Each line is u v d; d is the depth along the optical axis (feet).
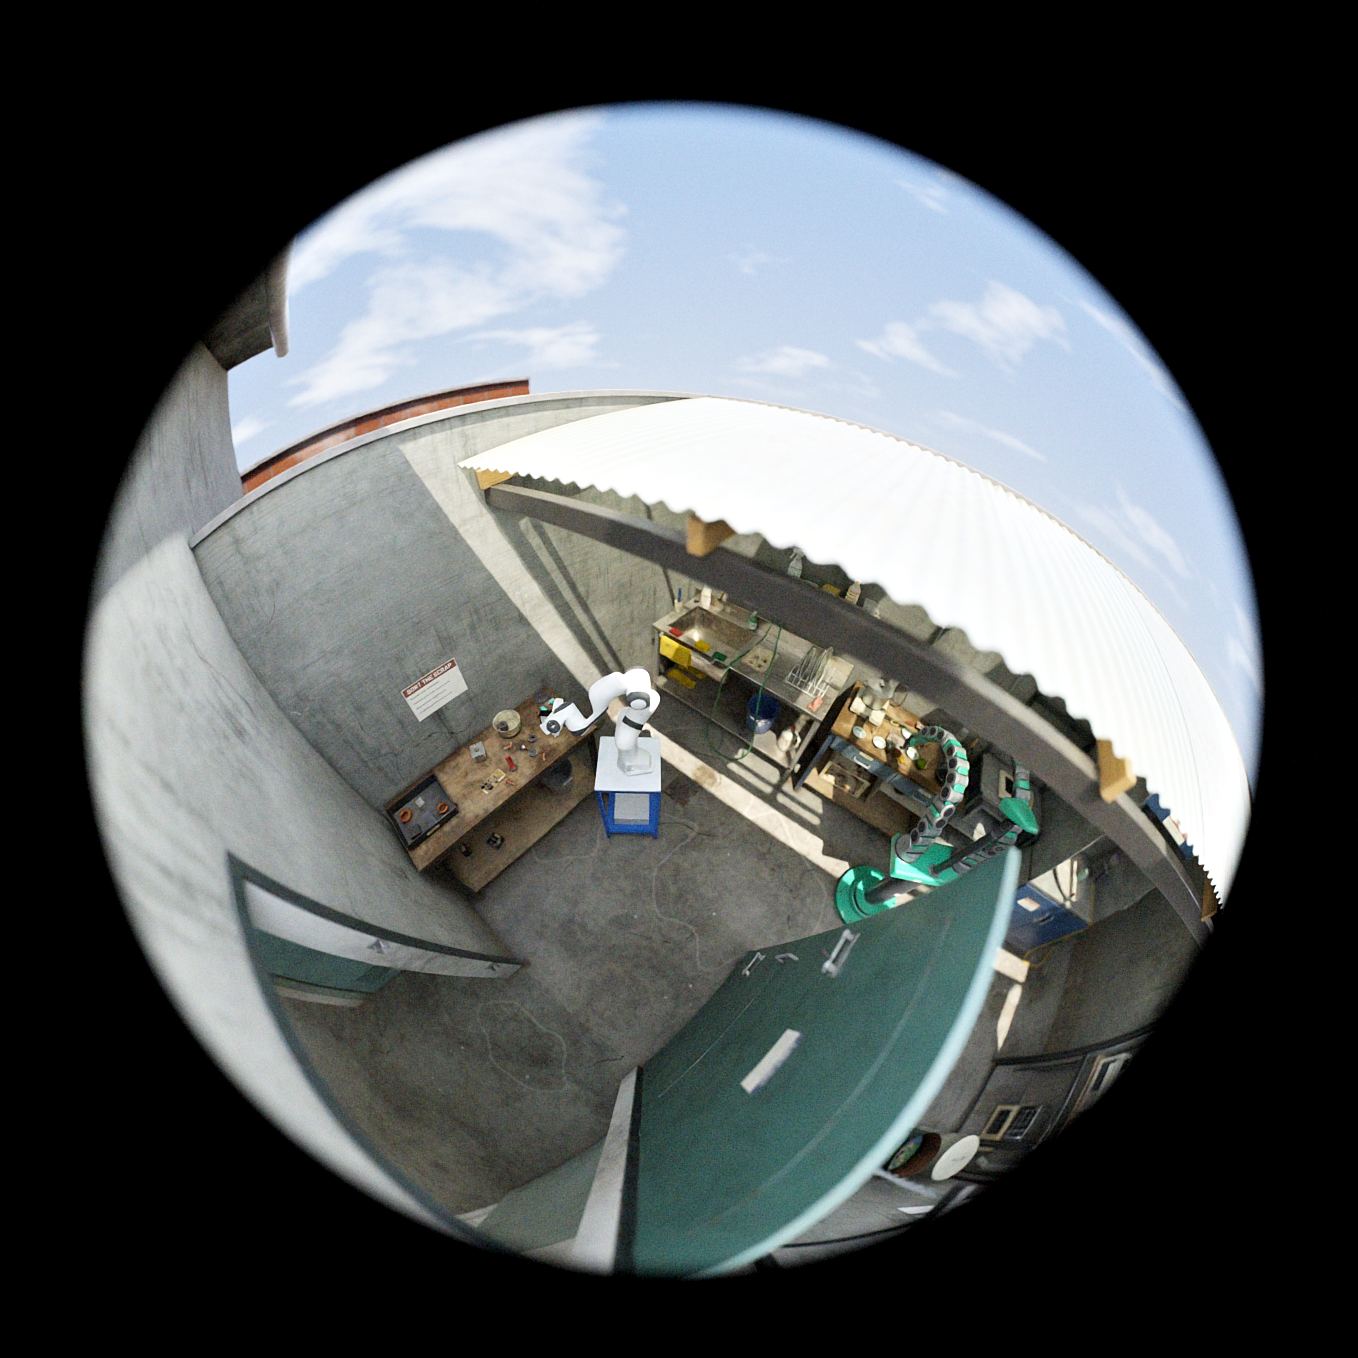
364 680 4.179
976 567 1.878
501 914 6.598
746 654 8.691
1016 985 4.471
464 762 6.234
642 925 6.818
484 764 6.257
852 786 8.766
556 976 5.803
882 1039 1.151
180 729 0.776
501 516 4.844
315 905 1.578
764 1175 0.560
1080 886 3.865
